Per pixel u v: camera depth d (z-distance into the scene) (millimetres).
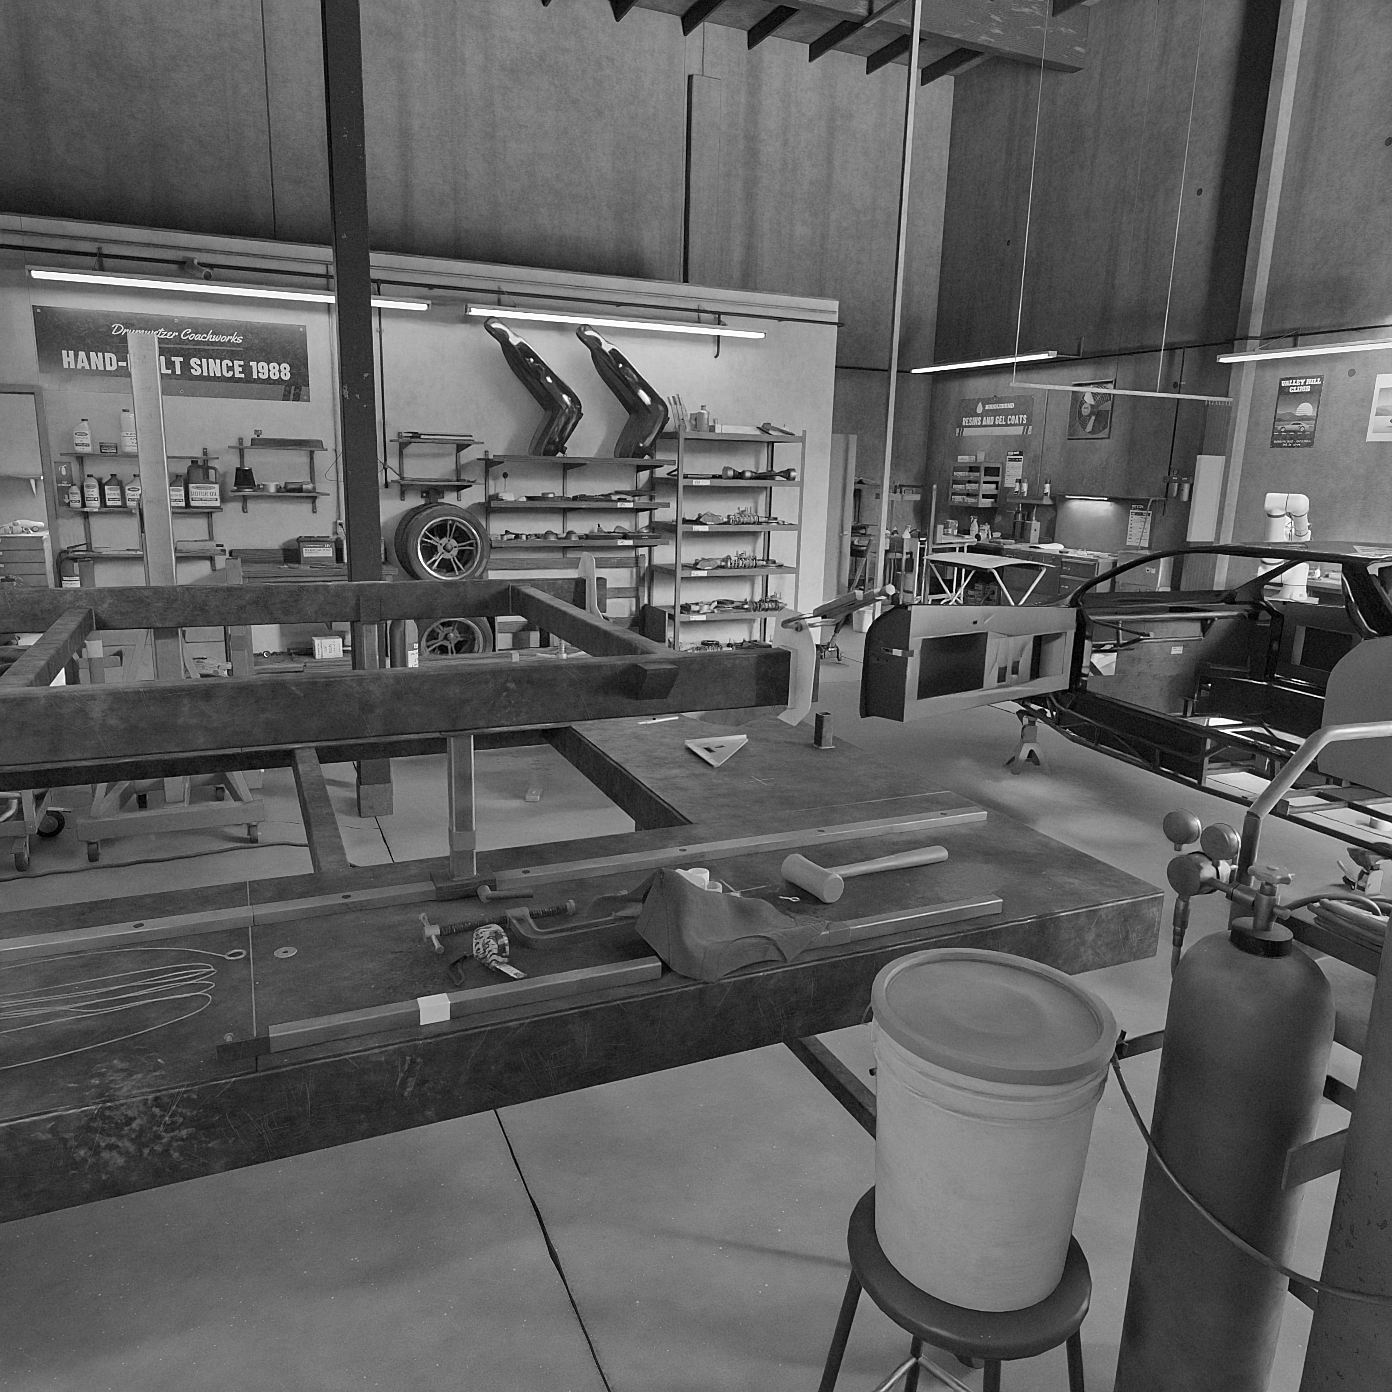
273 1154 1250
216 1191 2384
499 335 7612
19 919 1586
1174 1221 1521
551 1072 1386
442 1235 2267
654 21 11288
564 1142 2587
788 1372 1947
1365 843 3831
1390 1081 1242
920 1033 1317
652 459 8026
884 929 1611
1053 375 11721
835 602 1678
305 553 7483
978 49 10594
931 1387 1923
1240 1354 1506
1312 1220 2384
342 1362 1943
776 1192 2429
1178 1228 1516
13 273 6623
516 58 10794
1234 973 1433
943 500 13674
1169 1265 1535
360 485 4552
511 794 5261
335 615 2680
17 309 6671
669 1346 1998
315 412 7526
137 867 4218
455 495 8064
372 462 4553
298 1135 1258
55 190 9430
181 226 9889
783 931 1548
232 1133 1223
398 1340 1995
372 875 1790
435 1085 1319
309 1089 1251
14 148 9245
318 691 1547
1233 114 9463
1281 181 9075
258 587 2590
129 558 7233
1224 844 1508
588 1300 2102
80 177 9486
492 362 7966
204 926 1557
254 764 2790
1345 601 3857
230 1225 2280
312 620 2659
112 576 7213
